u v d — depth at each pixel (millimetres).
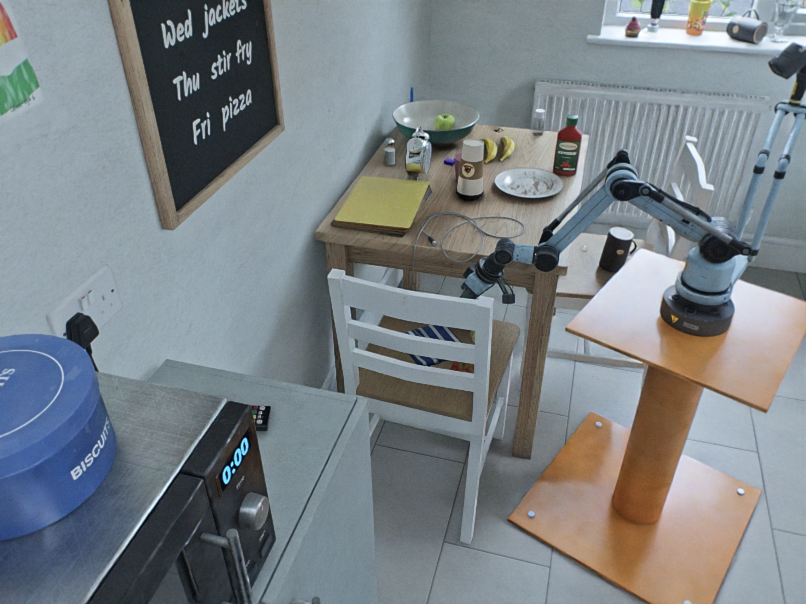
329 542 1102
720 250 1464
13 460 603
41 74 921
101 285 1094
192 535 707
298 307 1953
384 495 2089
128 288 1178
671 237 2158
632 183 1432
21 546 645
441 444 2254
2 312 920
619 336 1569
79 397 656
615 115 2836
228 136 1391
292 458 1088
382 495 2089
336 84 1968
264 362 1783
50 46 929
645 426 1792
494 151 2264
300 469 1070
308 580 1024
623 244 2174
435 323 1529
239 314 1601
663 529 1963
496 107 3035
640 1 3720
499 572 1873
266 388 1221
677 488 2080
